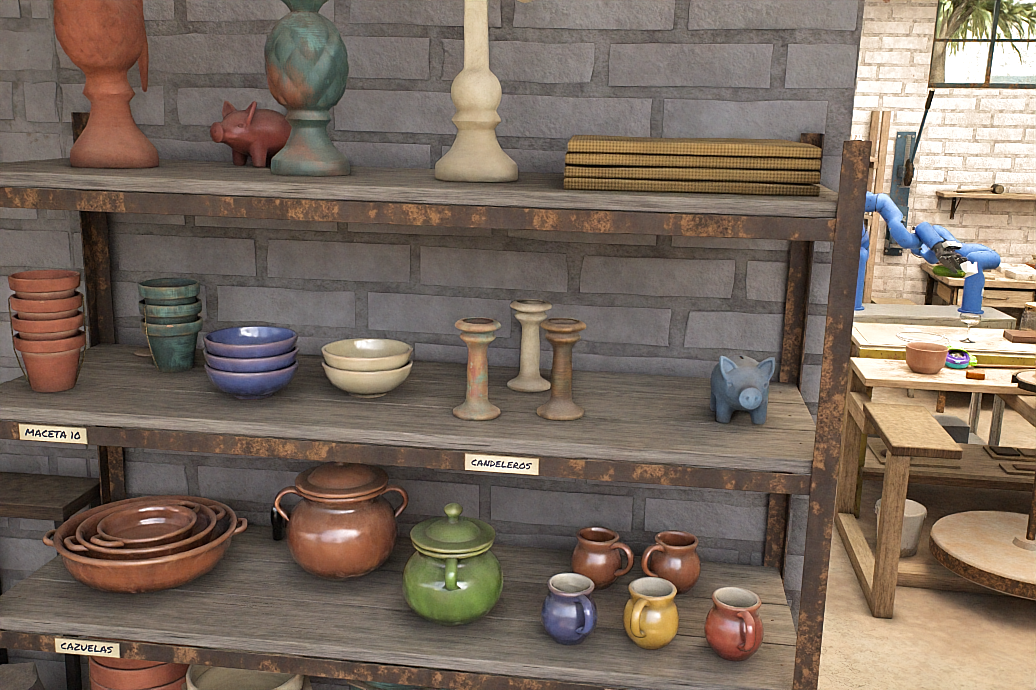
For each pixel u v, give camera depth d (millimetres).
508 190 1432
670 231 1400
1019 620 3885
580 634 1614
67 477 2119
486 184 1530
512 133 1849
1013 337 4762
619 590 1836
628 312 1894
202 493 2100
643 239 1860
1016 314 6994
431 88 1855
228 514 1922
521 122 1843
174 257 1992
